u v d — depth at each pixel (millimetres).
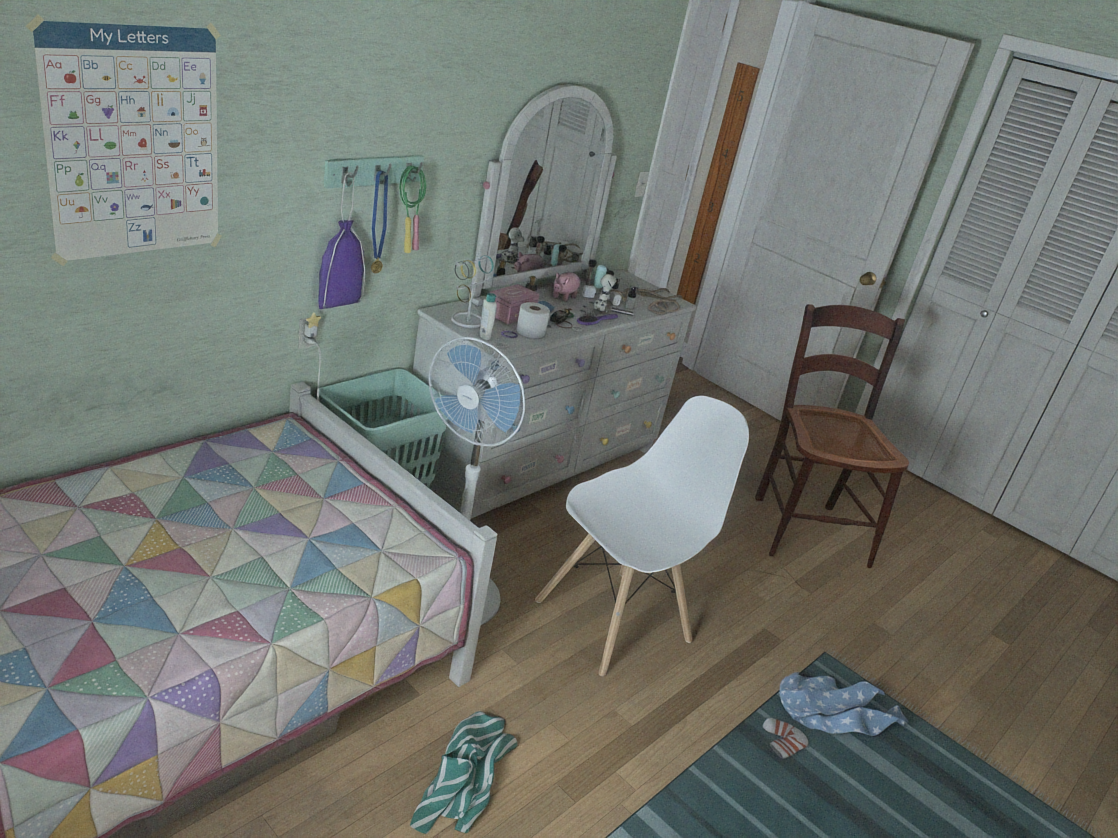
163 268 2715
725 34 4870
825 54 4401
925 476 4737
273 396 3228
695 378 5347
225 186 2737
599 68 3644
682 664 3234
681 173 5282
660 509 3293
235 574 2479
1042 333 4190
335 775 2585
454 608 2720
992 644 3663
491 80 3278
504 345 3360
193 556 2510
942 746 3114
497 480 3634
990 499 4533
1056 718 3351
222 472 2865
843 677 3323
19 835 1922
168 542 2541
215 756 2253
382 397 3571
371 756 2662
